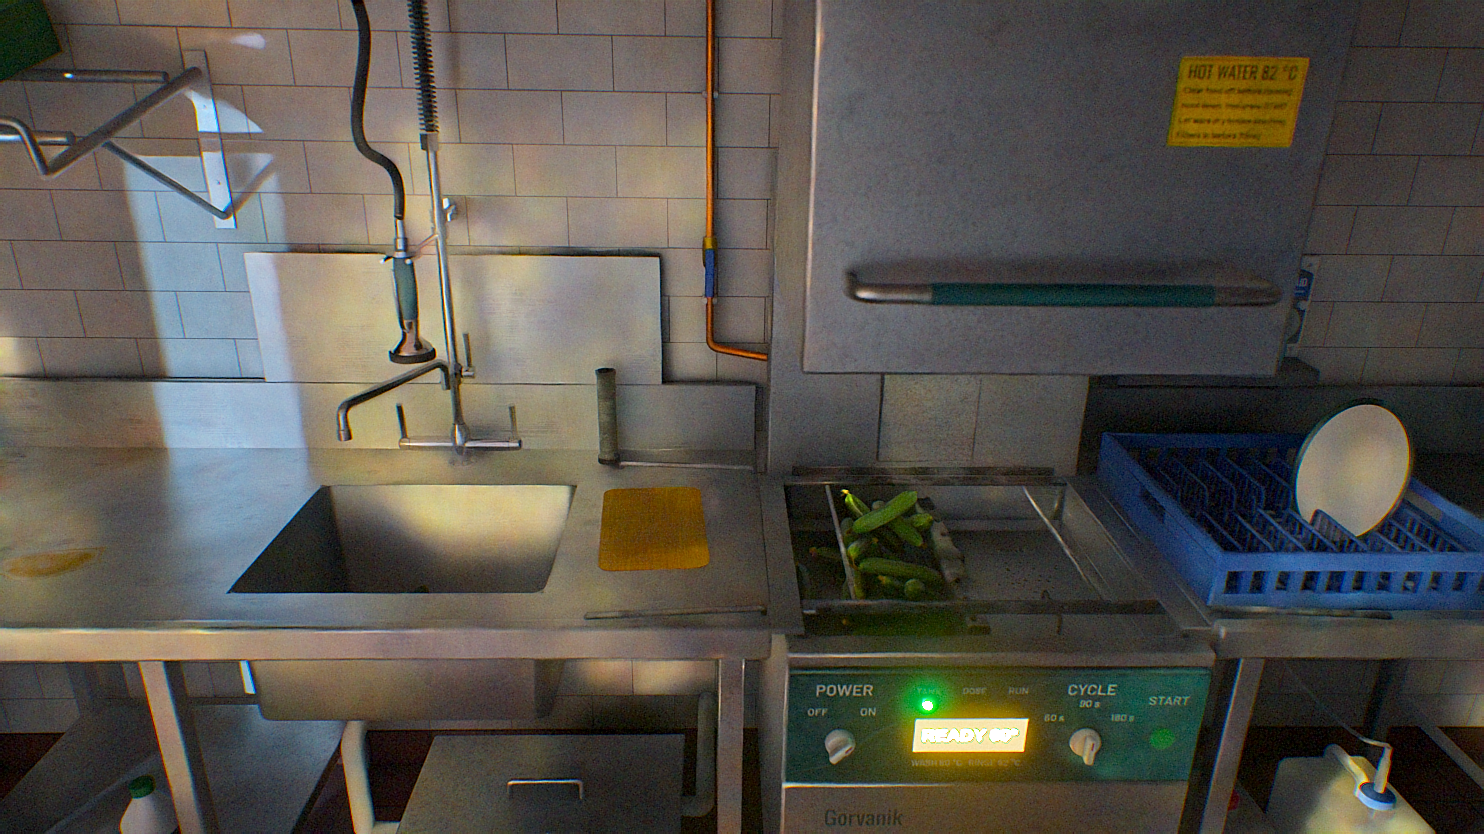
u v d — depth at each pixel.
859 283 1.171
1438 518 1.860
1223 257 1.229
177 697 1.520
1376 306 2.067
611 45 1.838
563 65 1.849
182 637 1.433
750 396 2.067
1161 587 1.608
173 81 1.749
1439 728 2.480
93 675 2.231
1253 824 1.908
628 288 1.972
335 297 1.963
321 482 1.927
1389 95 1.910
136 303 1.995
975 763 1.504
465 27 1.820
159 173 1.696
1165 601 1.568
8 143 1.472
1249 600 1.541
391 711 1.640
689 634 1.455
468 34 1.825
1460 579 1.596
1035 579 1.821
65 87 1.841
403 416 1.969
